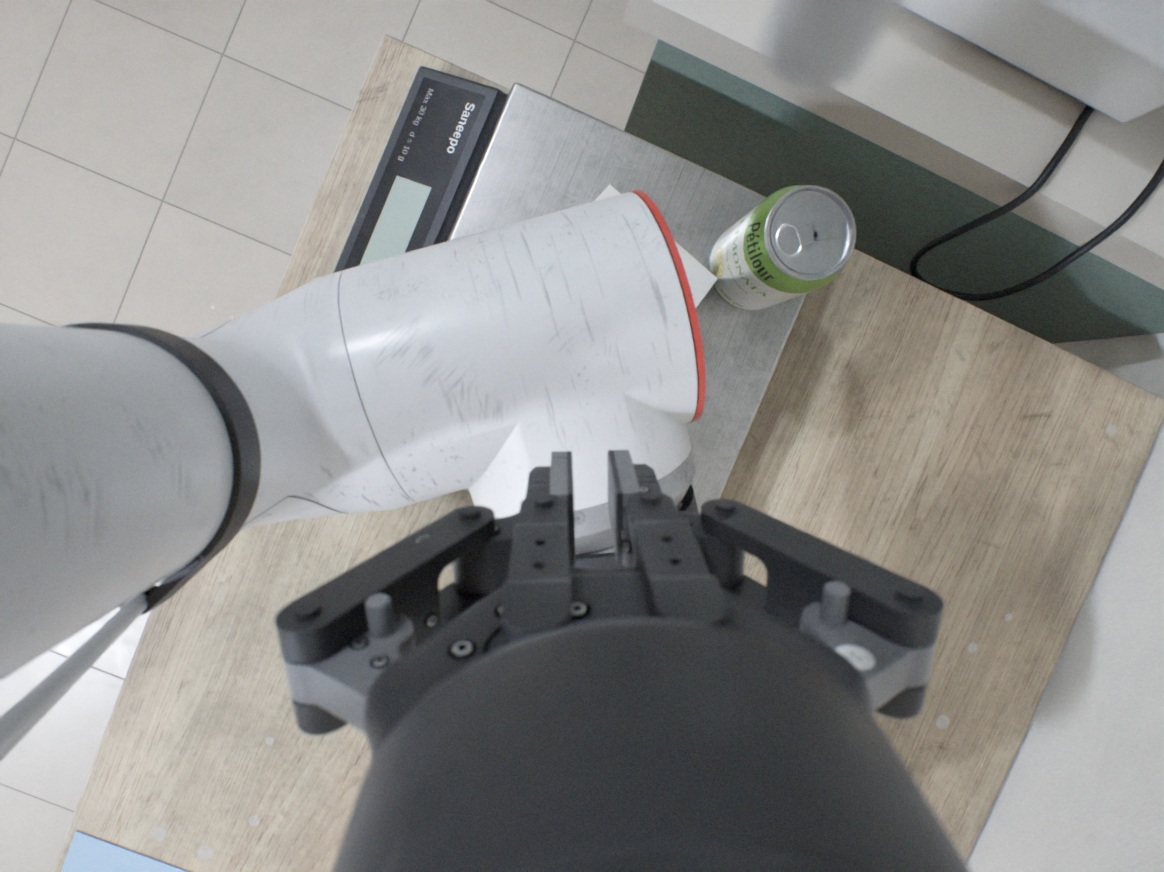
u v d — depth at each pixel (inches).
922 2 17.82
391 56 20.12
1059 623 22.76
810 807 2.02
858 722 2.70
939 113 19.01
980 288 27.59
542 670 2.66
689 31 18.92
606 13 52.63
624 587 5.01
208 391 7.03
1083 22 16.27
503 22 52.12
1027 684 22.81
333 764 21.27
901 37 18.80
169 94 50.68
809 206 14.74
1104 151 19.43
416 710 2.93
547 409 10.28
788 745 2.28
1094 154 19.41
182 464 6.06
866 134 20.24
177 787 20.96
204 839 21.12
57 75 50.00
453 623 4.63
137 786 20.87
